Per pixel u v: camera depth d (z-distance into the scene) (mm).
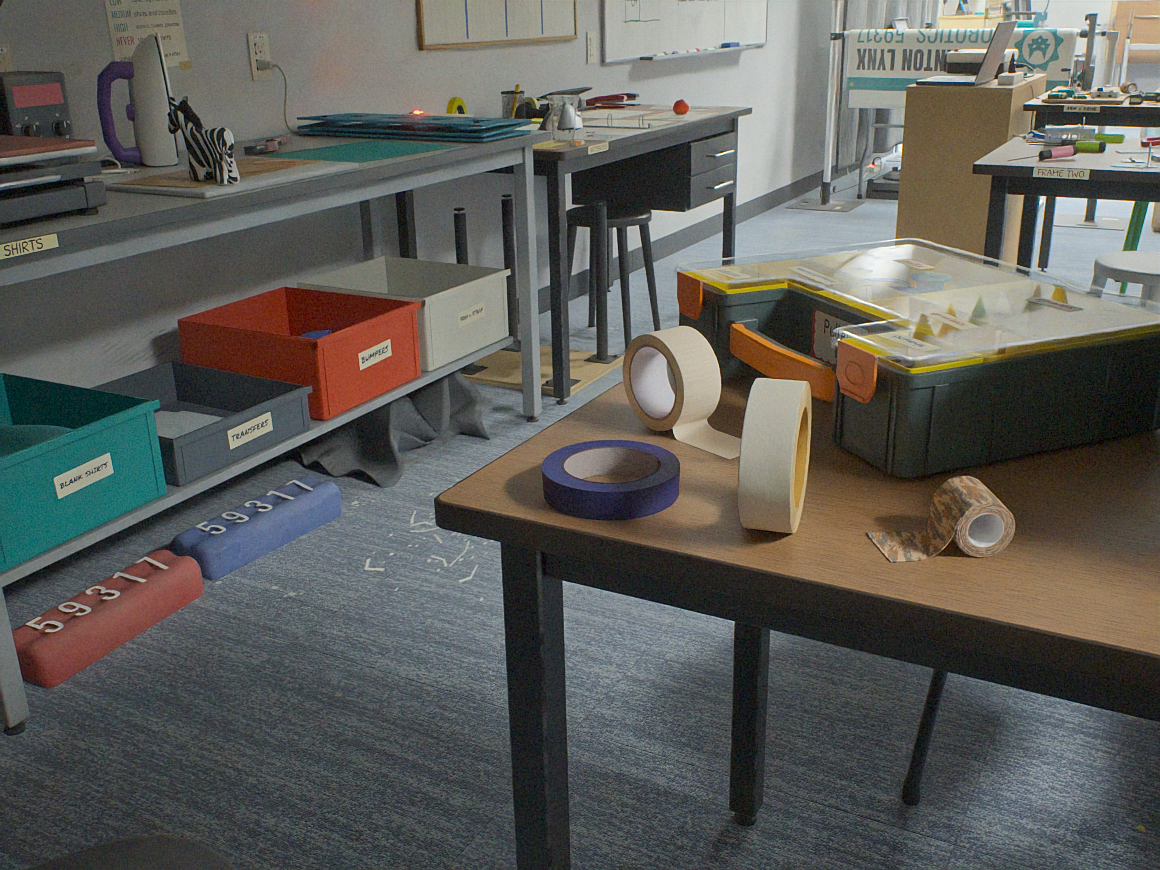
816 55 6830
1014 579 800
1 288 2434
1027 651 743
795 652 2115
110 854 971
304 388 2494
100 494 2076
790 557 838
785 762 1812
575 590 2353
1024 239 3323
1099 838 1636
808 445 908
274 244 3123
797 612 871
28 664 2044
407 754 1849
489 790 1761
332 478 2934
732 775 1650
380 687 2032
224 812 1724
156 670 2097
